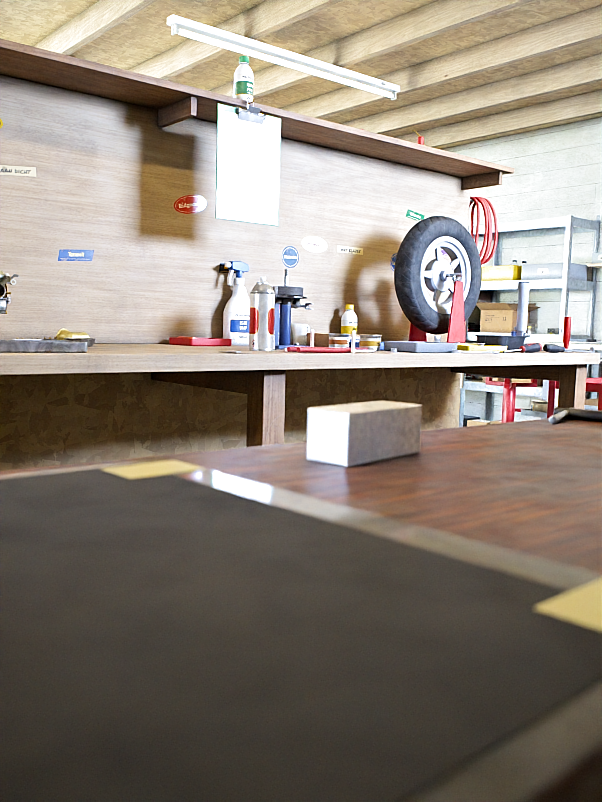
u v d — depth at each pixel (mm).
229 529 232
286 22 3733
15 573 187
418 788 104
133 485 290
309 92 5315
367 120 5872
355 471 387
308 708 125
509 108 5559
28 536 219
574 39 3878
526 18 3951
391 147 2717
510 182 6334
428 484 360
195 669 138
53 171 2133
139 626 157
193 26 3741
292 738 116
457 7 3675
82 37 4040
